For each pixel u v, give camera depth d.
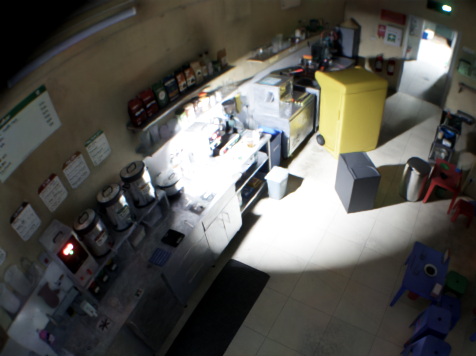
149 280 2.541
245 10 2.611
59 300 2.272
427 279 2.990
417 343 2.651
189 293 3.241
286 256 3.683
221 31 2.547
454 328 3.208
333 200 4.128
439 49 8.865
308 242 3.780
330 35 4.503
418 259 3.108
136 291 2.465
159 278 2.638
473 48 4.074
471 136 5.223
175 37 2.098
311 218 3.967
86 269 2.191
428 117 5.458
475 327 3.203
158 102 2.277
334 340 3.180
